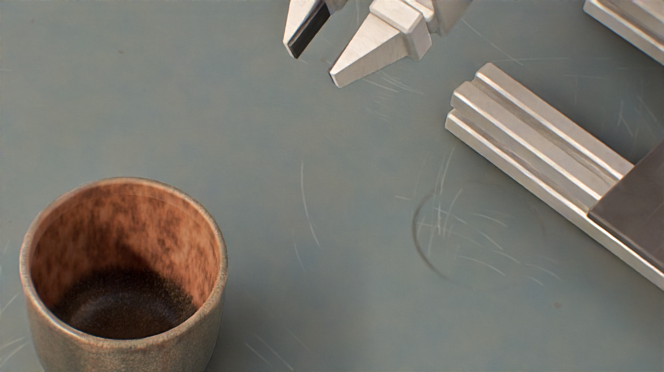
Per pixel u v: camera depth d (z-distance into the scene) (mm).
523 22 874
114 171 786
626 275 779
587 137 789
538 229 791
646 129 836
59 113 805
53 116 803
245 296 751
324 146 809
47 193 775
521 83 847
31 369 716
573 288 772
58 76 819
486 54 857
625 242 749
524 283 771
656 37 860
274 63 838
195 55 836
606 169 780
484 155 811
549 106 799
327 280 760
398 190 797
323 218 782
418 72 844
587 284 774
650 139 833
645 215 756
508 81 806
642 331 761
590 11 877
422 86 839
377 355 738
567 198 788
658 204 761
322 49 848
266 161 799
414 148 814
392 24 691
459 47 858
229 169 794
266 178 793
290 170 797
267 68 836
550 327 757
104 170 786
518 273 774
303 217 781
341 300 754
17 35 833
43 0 849
